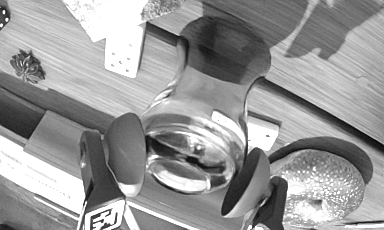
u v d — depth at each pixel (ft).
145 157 0.505
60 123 1.074
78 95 0.985
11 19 0.821
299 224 1.028
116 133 0.522
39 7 0.767
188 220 1.026
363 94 0.701
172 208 1.033
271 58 0.709
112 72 0.873
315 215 0.991
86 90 0.957
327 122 0.803
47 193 1.238
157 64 0.811
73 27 0.791
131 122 0.525
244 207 0.559
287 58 0.697
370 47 0.611
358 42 0.613
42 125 1.050
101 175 0.469
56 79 0.959
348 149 0.841
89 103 0.999
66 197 1.197
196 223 1.028
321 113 0.804
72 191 1.132
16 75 1.002
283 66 0.715
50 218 10.943
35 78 0.948
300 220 1.010
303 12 0.607
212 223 1.043
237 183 0.670
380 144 0.830
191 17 0.688
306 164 0.835
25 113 1.156
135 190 0.520
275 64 0.717
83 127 1.091
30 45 0.879
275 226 0.521
